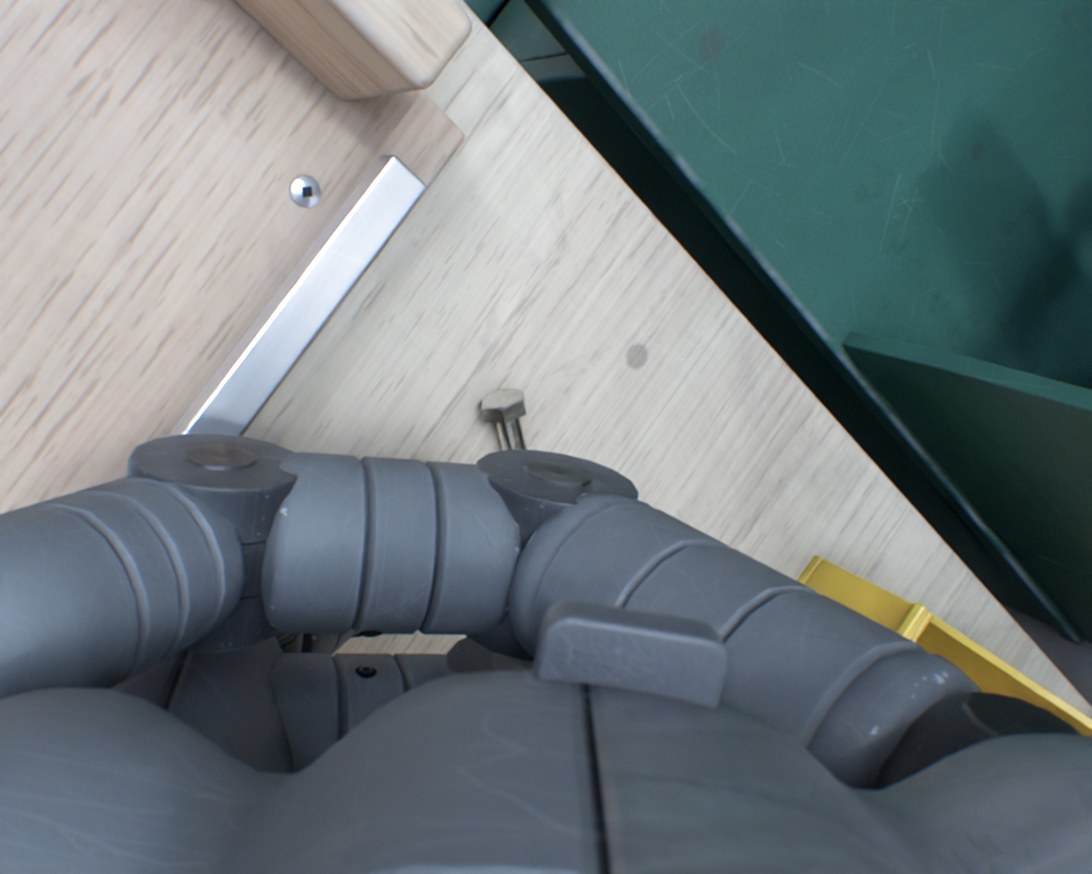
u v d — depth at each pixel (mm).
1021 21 409
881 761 102
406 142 240
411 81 183
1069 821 75
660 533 137
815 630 115
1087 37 432
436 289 270
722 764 64
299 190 229
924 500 530
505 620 152
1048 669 485
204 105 216
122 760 80
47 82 200
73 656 107
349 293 258
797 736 107
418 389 275
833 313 401
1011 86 417
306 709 150
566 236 285
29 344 212
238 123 220
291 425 260
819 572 370
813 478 364
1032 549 484
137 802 77
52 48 199
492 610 148
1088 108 445
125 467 228
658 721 68
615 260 296
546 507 146
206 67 214
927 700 105
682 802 58
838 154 380
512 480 152
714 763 64
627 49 323
